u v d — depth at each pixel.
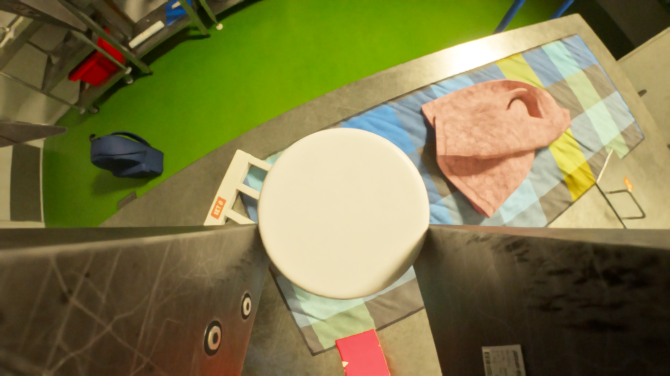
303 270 0.073
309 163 0.079
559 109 0.253
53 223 1.321
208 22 1.462
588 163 0.240
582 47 0.271
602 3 1.230
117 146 0.916
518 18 1.261
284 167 0.080
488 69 0.277
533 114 0.246
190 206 0.280
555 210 0.236
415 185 0.075
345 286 0.072
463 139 0.236
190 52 1.419
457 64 0.282
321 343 0.238
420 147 0.266
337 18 1.348
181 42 1.455
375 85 0.285
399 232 0.073
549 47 0.276
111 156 0.902
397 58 1.258
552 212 0.236
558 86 0.263
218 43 1.403
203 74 1.363
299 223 0.076
